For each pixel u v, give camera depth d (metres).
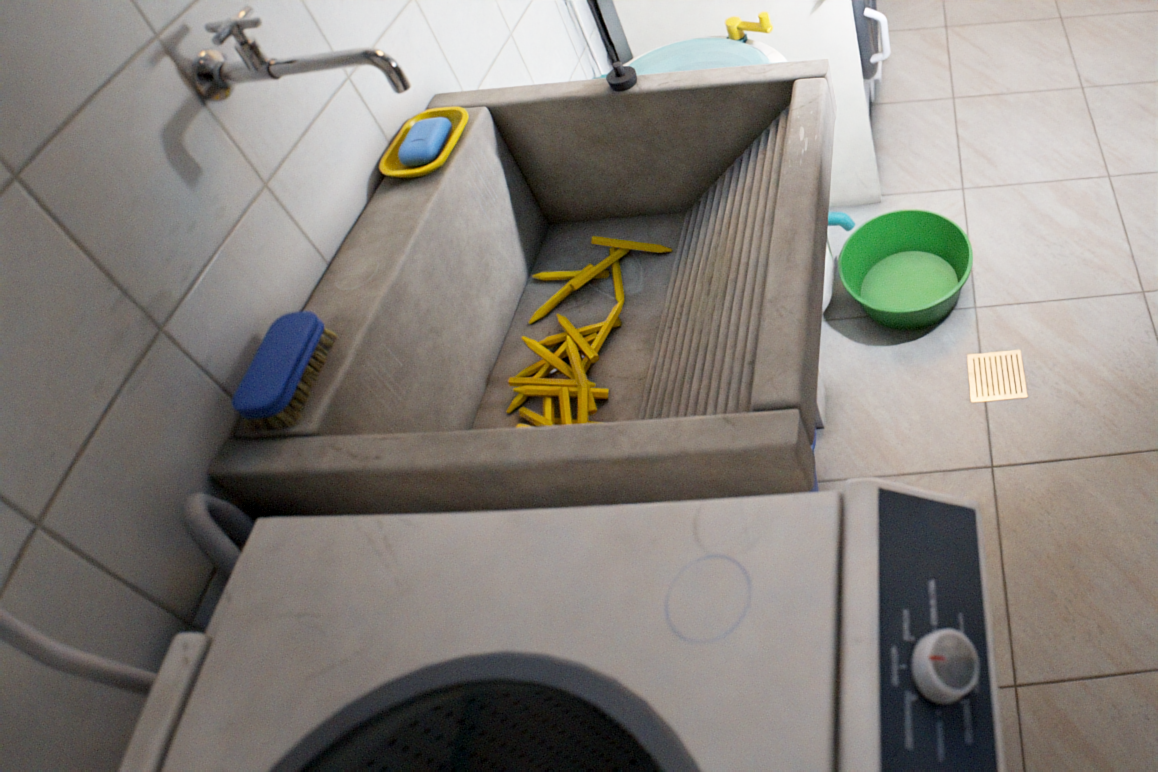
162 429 0.684
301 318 0.817
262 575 0.584
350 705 0.513
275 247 0.855
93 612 0.580
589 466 0.738
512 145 1.212
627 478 0.756
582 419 1.010
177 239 0.726
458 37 1.263
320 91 0.947
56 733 0.517
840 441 1.680
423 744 0.654
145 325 0.680
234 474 0.726
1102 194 2.188
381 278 0.912
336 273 0.920
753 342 0.884
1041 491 1.580
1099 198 2.177
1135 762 1.227
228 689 0.518
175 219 0.726
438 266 1.007
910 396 1.754
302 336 0.799
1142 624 1.385
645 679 0.533
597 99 1.170
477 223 1.107
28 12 0.585
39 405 0.566
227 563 0.657
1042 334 1.860
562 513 0.625
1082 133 2.378
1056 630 1.386
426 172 1.036
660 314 1.173
